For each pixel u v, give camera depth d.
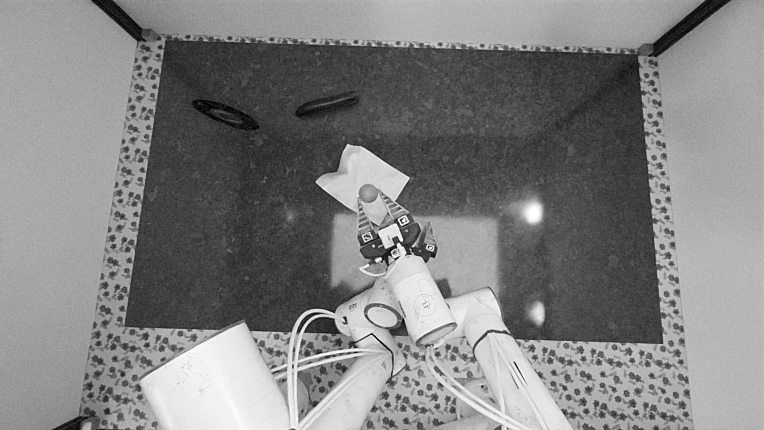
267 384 0.375
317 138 0.994
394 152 0.988
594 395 0.891
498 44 1.044
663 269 0.941
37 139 0.756
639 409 0.886
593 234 0.953
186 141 0.991
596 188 0.973
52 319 0.803
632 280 0.934
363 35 1.024
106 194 0.945
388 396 0.889
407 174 0.978
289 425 0.370
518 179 0.976
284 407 0.380
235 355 0.360
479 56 1.035
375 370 0.614
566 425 0.431
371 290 0.690
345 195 0.951
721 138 0.828
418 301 0.554
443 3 0.889
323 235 0.950
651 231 0.954
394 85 1.020
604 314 0.920
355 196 0.966
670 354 0.907
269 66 1.028
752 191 0.753
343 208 0.962
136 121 1.003
